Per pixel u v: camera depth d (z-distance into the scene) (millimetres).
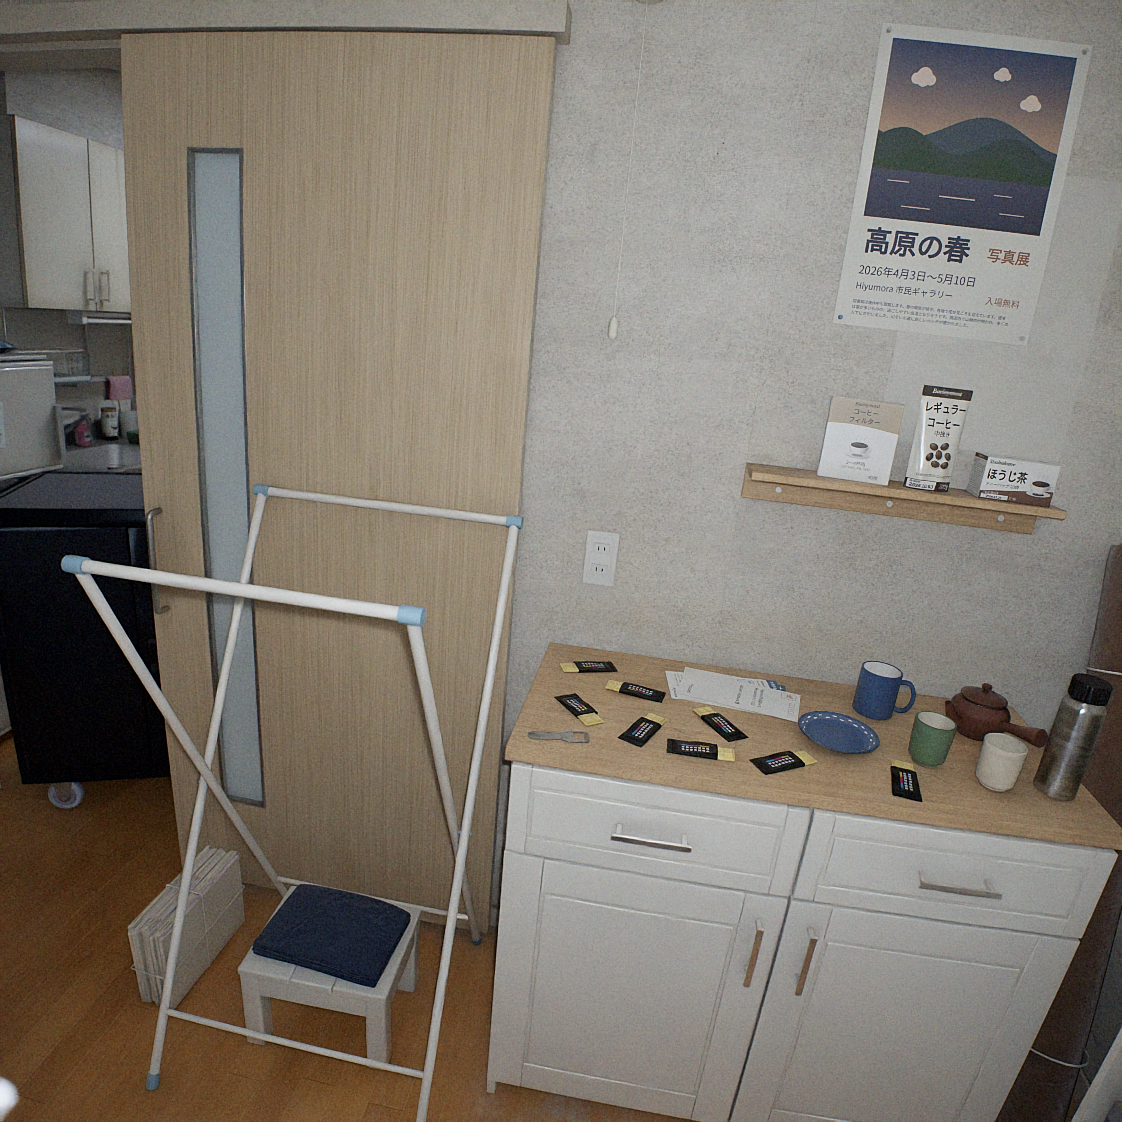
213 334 1474
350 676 1650
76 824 2039
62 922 1700
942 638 1472
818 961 1192
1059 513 1258
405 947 1505
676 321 1369
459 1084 1436
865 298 1304
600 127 1288
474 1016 1595
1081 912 1092
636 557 1517
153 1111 1304
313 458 1507
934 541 1417
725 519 1466
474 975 1703
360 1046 1494
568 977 1277
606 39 1243
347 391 1454
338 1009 1408
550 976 1282
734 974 1221
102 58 1417
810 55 1204
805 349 1349
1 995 1486
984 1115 1243
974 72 1171
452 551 1522
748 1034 1258
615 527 1505
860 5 1170
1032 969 1135
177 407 1518
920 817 1091
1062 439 1325
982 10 1143
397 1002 1609
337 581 1583
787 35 1200
